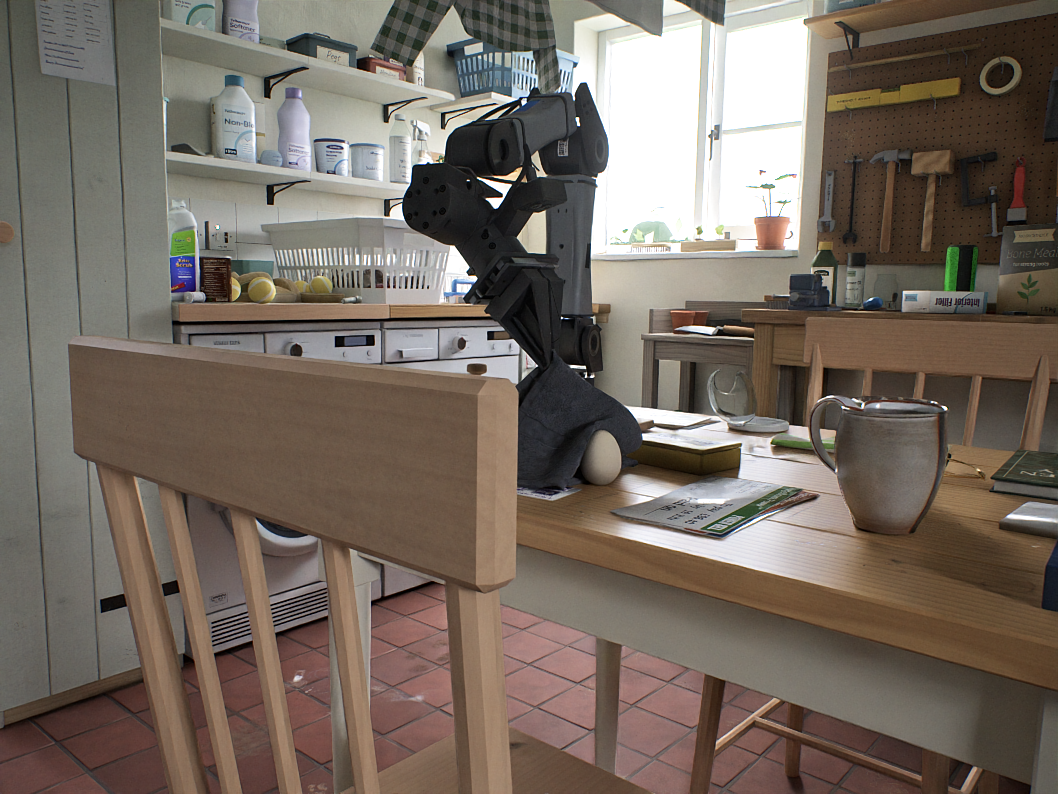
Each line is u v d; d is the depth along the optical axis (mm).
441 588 2690
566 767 873
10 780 1611
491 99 3082
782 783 1641
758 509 776
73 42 1750
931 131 2632
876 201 2759
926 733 597
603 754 1520
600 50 3637
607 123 3676
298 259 2607
